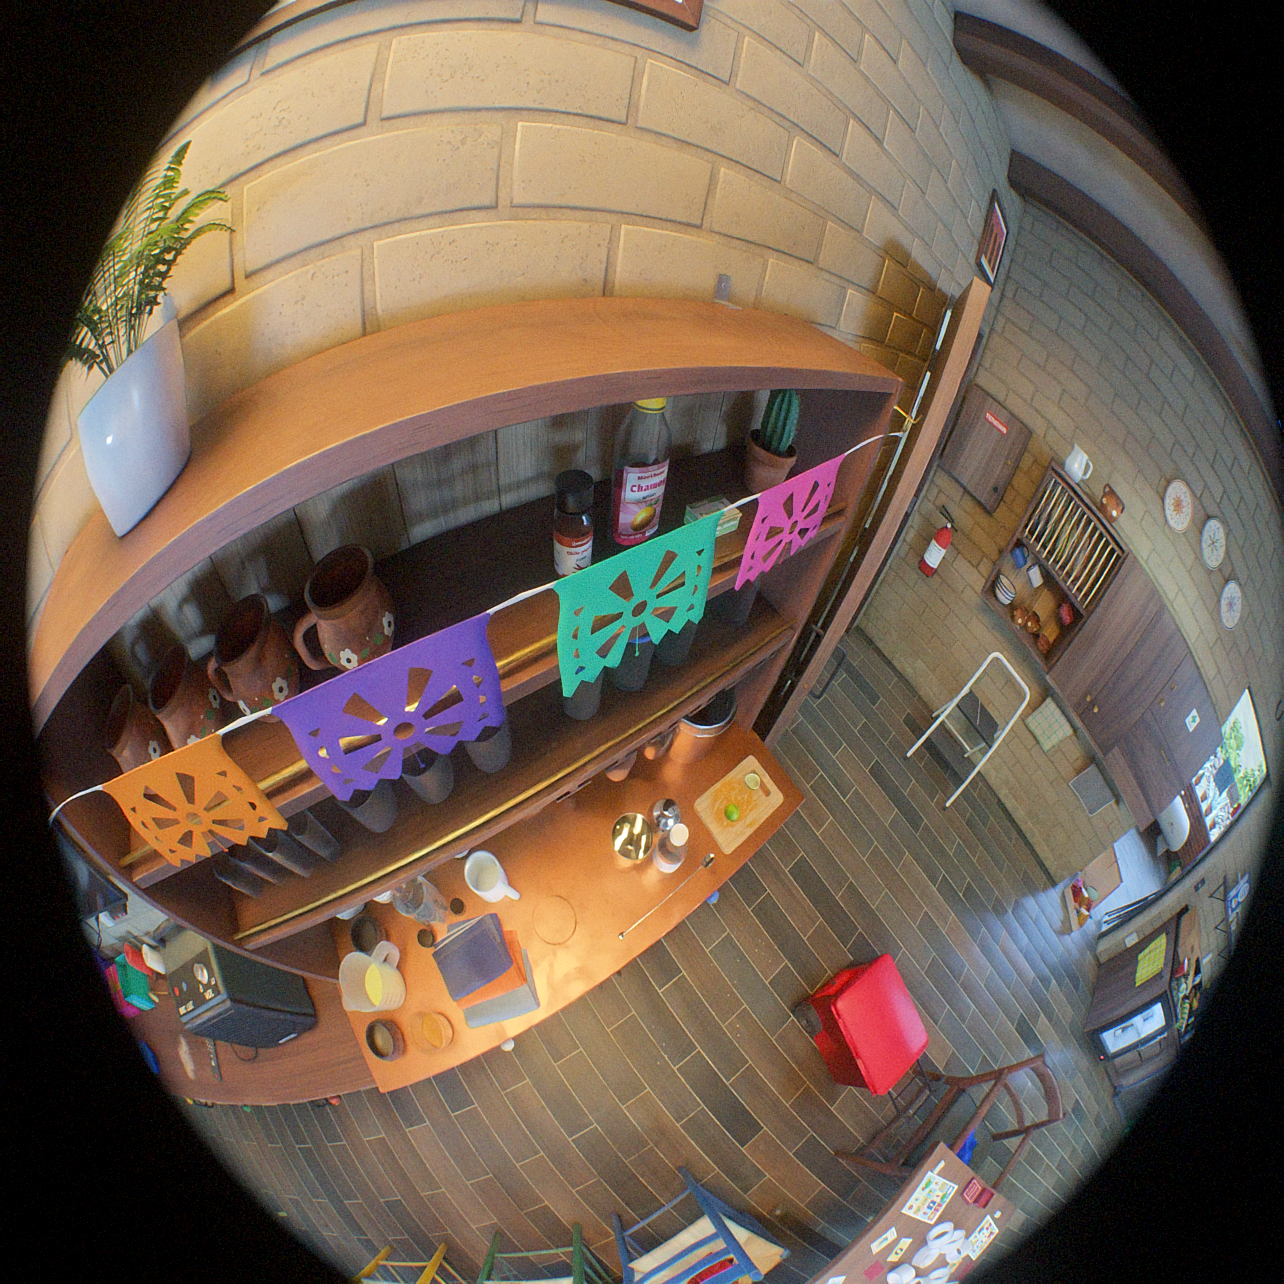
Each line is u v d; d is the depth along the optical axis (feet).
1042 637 5.305
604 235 1.279
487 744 1.947
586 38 0.651
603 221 1.244
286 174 0.402
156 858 0.373
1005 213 2.851
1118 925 3.540
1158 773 2.691
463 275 1.069
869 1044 3.161
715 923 5.165
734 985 4.601
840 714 7.883
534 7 0.468
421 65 0.448
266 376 0.753
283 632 0.920
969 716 6.370
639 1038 3.989
